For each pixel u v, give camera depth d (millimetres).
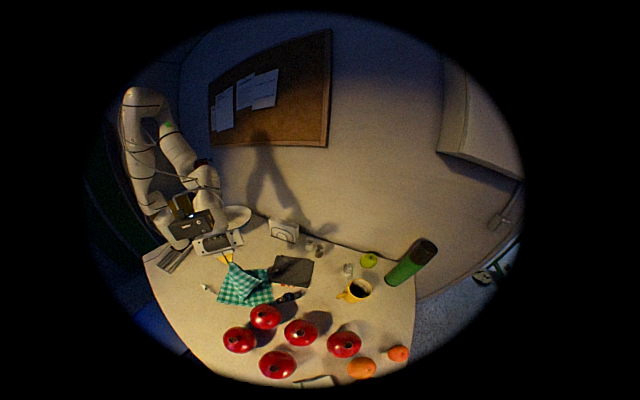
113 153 436
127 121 114
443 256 370
